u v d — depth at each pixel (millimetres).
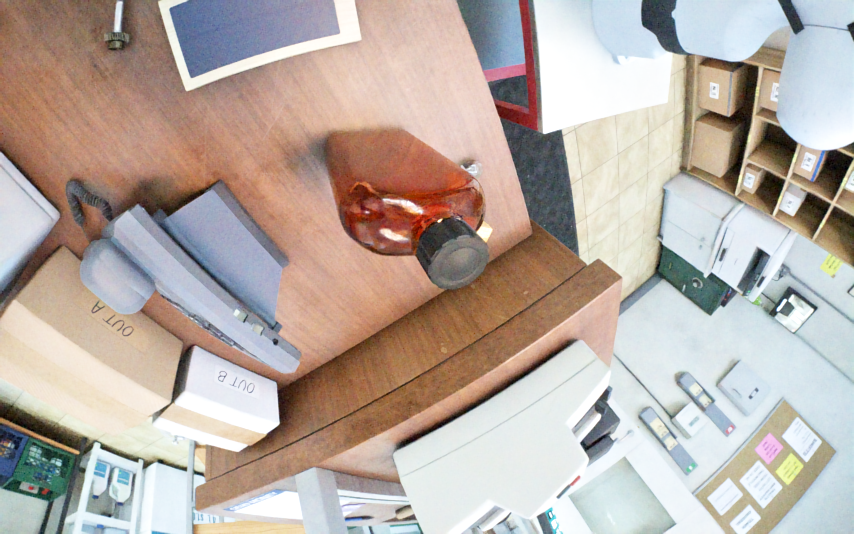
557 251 434
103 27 141
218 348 364
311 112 264
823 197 951
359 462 380
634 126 1520
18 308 137
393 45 256
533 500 272
